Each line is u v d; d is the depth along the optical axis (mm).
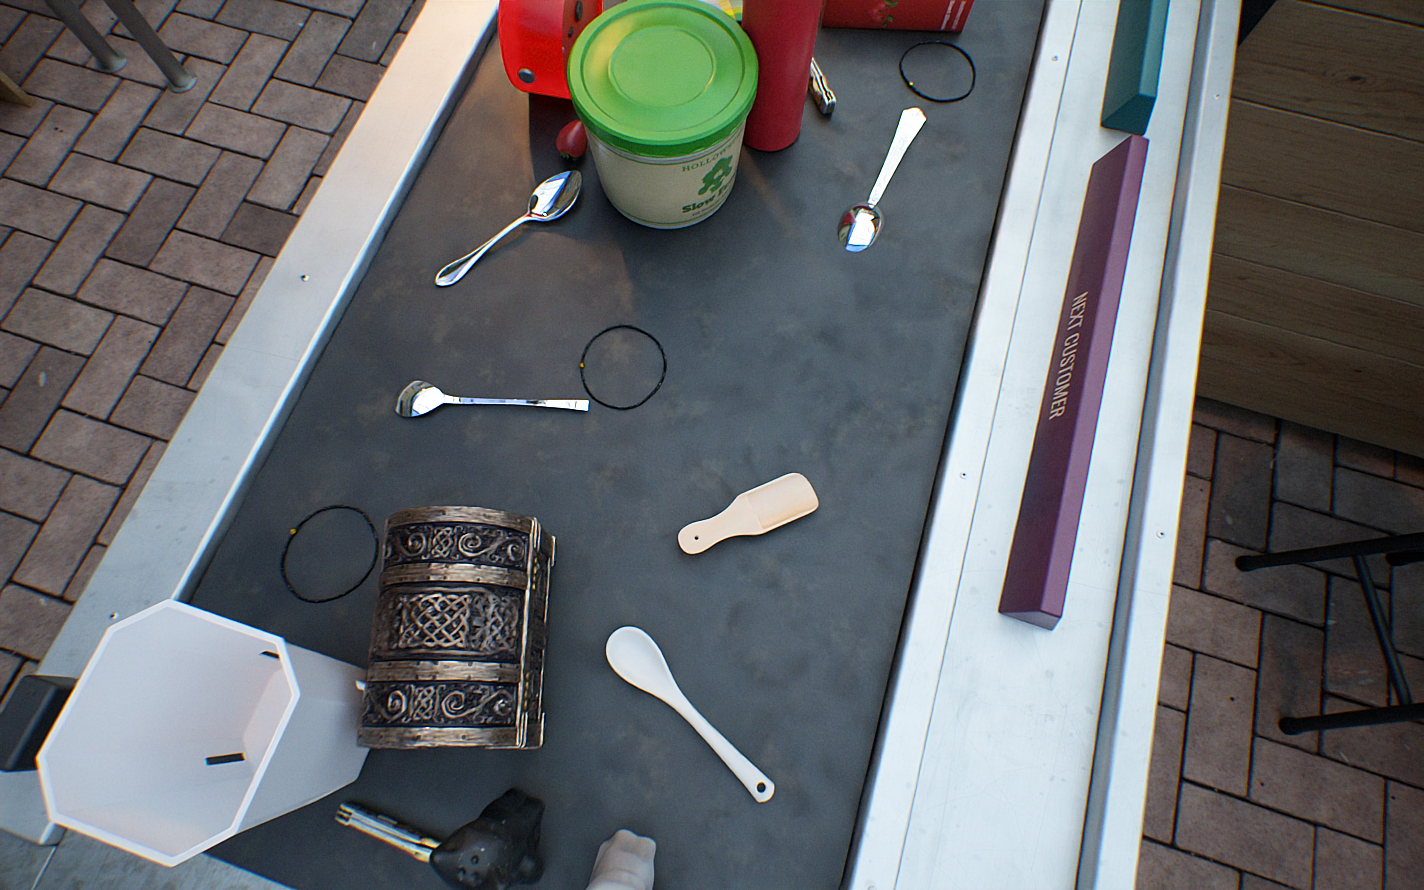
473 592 416
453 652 403
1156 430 541
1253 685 1313
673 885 458
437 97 641
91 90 1753
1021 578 506
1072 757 486
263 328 570
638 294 592
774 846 465
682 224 603
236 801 426
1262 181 937
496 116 649
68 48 1794
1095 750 489
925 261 600
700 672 499
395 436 554
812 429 554
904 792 464
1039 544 503
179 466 535
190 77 1757
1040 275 602
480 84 660
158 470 534
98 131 1715
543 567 486
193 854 336
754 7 515
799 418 557
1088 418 520
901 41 674
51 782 347
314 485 542
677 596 515
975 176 626
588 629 508
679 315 585
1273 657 1328
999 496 543
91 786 365
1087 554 529
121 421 1484
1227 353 1250
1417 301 1030
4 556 1398
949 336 578
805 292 591
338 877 461
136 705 394
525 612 438
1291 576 1374
